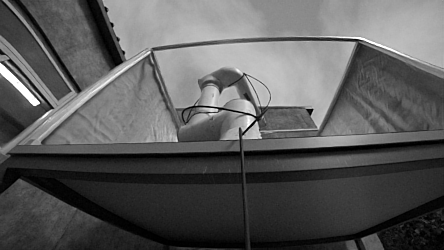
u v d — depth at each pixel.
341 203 0.505
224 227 0.739
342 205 0.522
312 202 0.484
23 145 0.340
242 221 0.648
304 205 0.503
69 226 1.299
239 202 0.475
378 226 0.868
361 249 0.997
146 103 1.113
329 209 0.550
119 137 0.832
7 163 0.304
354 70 1.167
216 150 0.289
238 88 0.811
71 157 0.310
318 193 0.430
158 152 0.295
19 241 0.922
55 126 0.441
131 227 0.756
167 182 0.291
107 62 1.982
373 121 1.010
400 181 0.397
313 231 0.870
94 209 0.548
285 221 0.657
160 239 1.038
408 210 0.676
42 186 0.370
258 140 0.301
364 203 0.522
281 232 0.849
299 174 0.263
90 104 0.643
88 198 0.522
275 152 0.286
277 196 0.440
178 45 1.092
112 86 0.783
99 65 1.843
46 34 1.149
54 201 1.215
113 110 0.787
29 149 0.325
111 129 0.759
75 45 1.468
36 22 1.066
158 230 0.874
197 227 0.755
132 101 0.952
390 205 0.573
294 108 2.657
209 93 0.653
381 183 0.399
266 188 0.399
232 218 0.613
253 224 0.689
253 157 0.283
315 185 0.390
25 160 0.309
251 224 0.689
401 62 0.760
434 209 0.562
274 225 0.710
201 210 0.541
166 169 0.275
